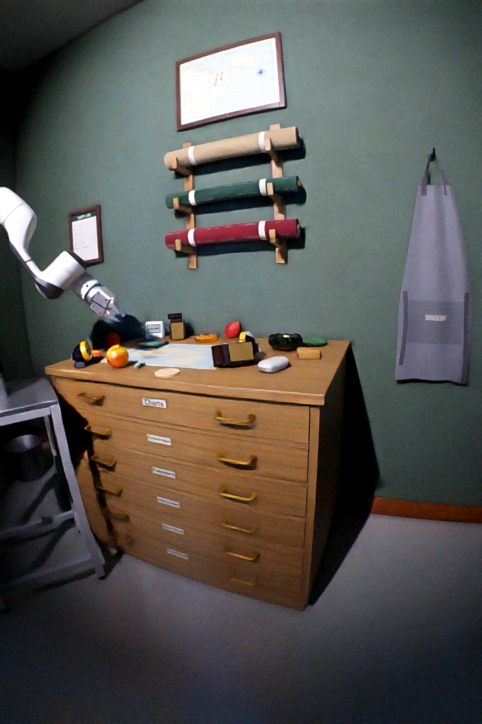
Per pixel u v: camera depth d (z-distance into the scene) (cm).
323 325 146.0
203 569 114.0
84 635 93.2
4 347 211.1
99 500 128.0
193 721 66.7
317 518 97.1
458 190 111.9
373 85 113.2
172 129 151.1
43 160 188.6
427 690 67.8
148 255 172.3
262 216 145.2
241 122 138.0
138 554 131.9
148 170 161.3
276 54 121.8
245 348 107.4
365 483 154.1
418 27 98.4
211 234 144.8
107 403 111.9
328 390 85.9
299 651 89.0
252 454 93.8
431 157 111.6
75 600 108.2
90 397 110.0
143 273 175.9
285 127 131.6
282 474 91.5
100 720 64.2
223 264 157.5
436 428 135.7
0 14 119.8
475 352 123.0
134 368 112.4
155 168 159.5
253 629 98.9
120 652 88.3
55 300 208.1
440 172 109.6
